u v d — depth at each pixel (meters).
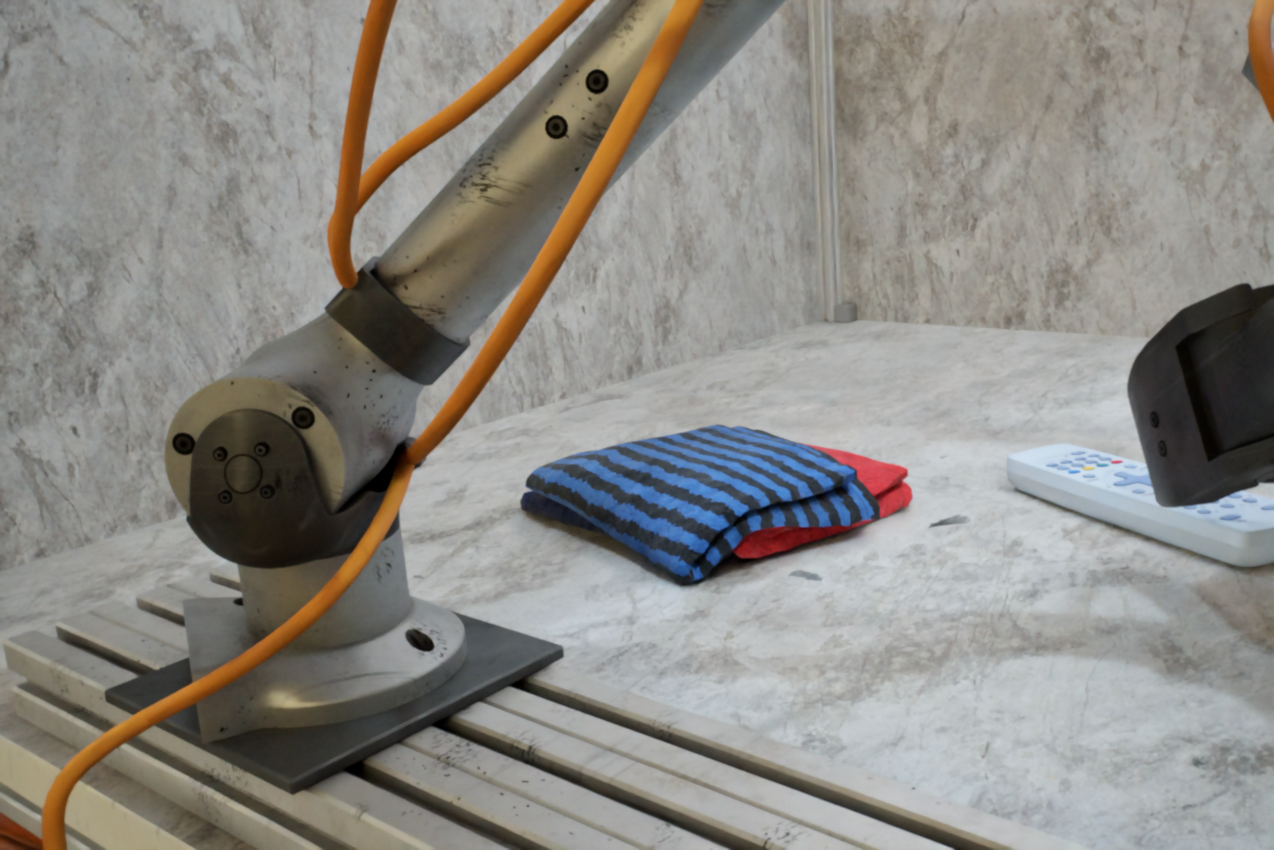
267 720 0.504
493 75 0.448
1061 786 0.509
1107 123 1.244
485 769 0.471
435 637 0.538
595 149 0.468
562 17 0.445
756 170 1.376
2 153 0.831
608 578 0.757
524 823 0.434
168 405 0.927
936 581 0.715
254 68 0.946
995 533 0.780
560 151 0.468
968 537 0.777
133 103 0.886
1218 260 1.208
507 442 1.075
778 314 1.434
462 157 1.090
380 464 0.519
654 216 1.270
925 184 1.382
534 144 0.469
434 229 0.483
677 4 0.378
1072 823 0.485
